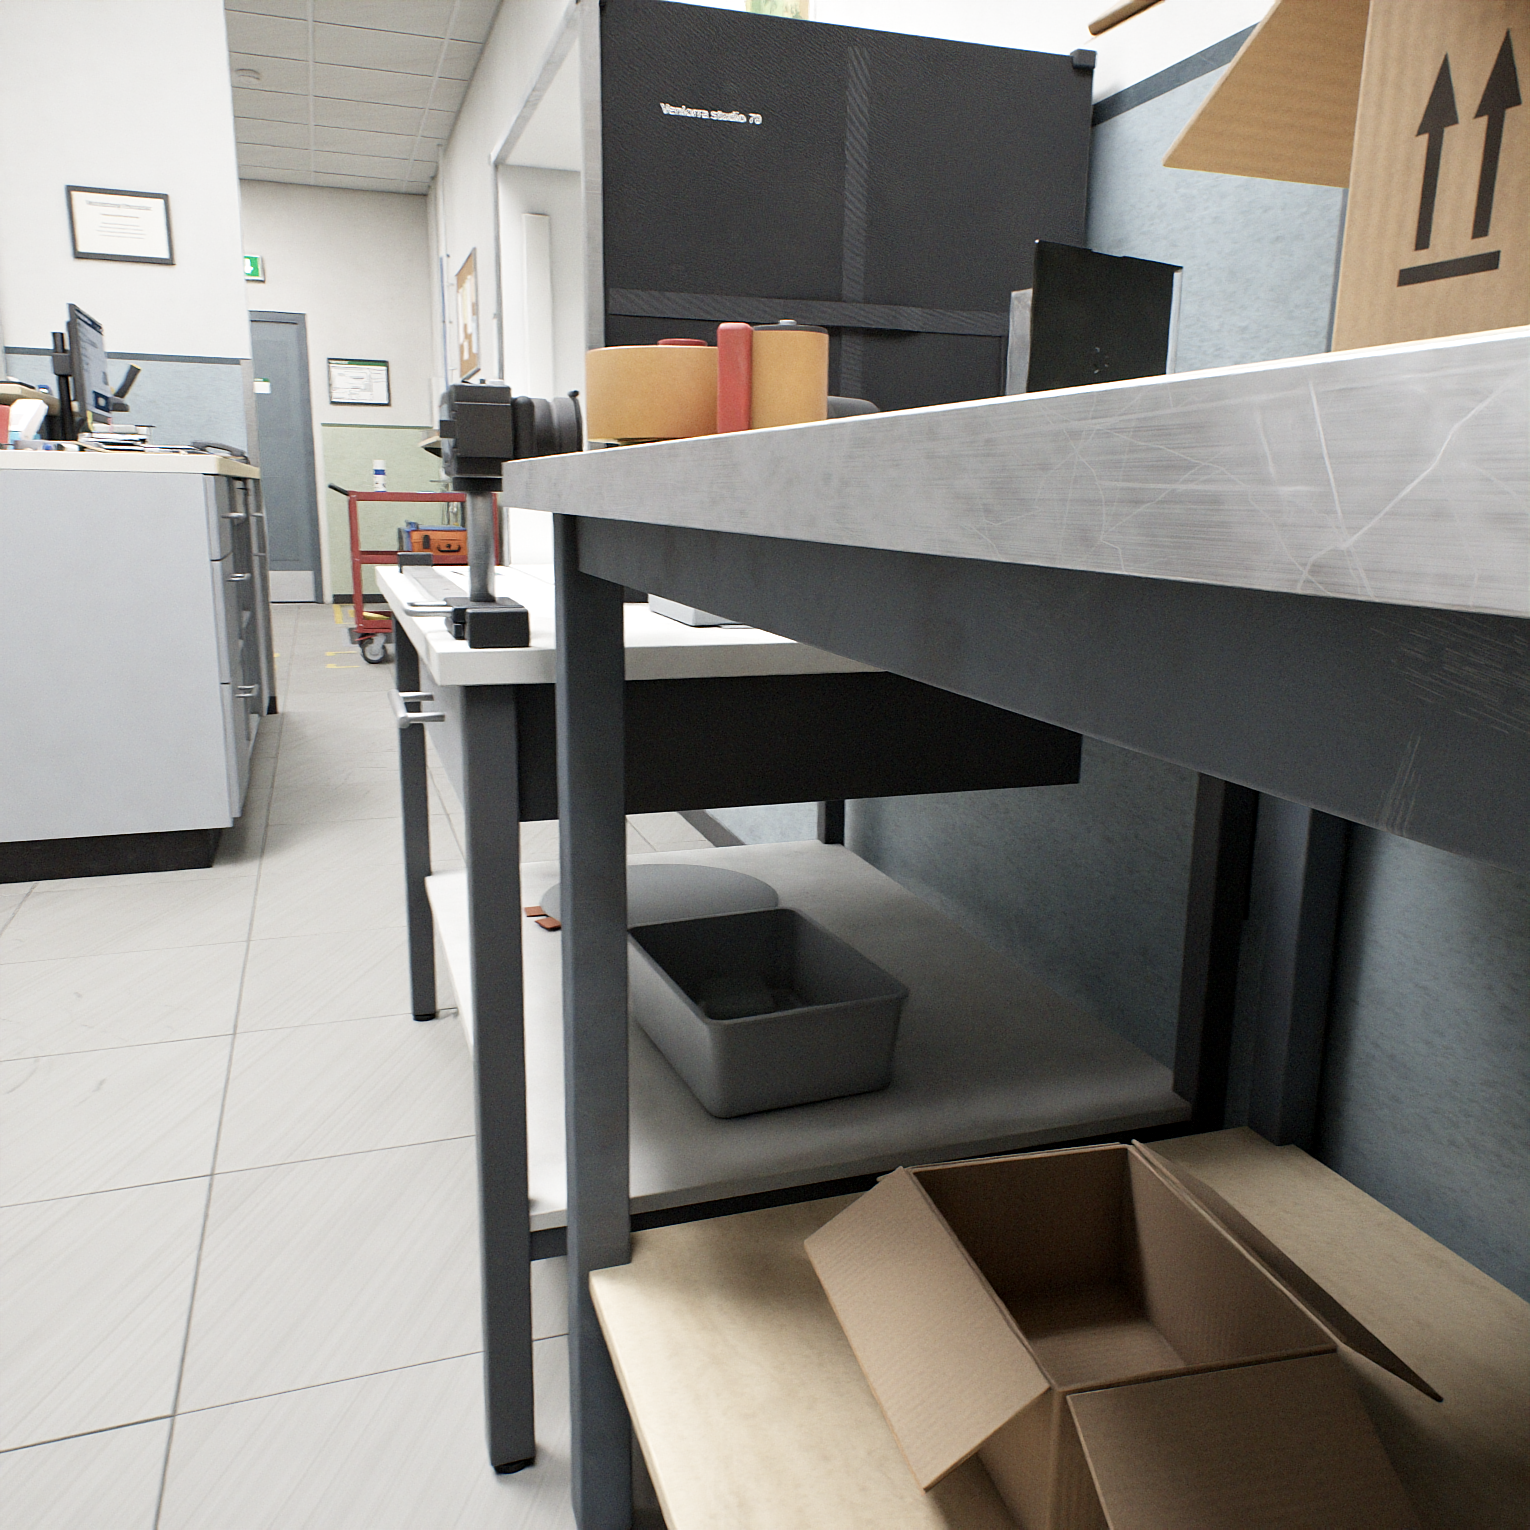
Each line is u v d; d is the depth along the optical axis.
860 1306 0.841
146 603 2.767
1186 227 1.356
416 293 9.350
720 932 1.553
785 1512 0.778
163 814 2.864
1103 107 1.484
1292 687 0.237
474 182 6.799
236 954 2.406
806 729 1.129
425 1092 1.865
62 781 2.785
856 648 0.431
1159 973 1.471
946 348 1.462
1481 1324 0.966
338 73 6.571
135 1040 2.032
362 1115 1.796
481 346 6.934
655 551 0.684
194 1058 1.970
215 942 2.468
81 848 2.851
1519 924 1.021
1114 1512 0.670
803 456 0.348
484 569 1.068
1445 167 0.348
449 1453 1.174
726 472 0.415
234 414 4.679
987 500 0.254
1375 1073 1.172
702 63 1.315
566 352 1.980
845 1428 0.847
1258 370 0.180
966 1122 1.278
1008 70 1.420
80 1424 1.209
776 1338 0.935
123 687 2.786
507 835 1.029
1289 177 0.476
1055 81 1.440
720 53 1.319
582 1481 1.049
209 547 2.785
